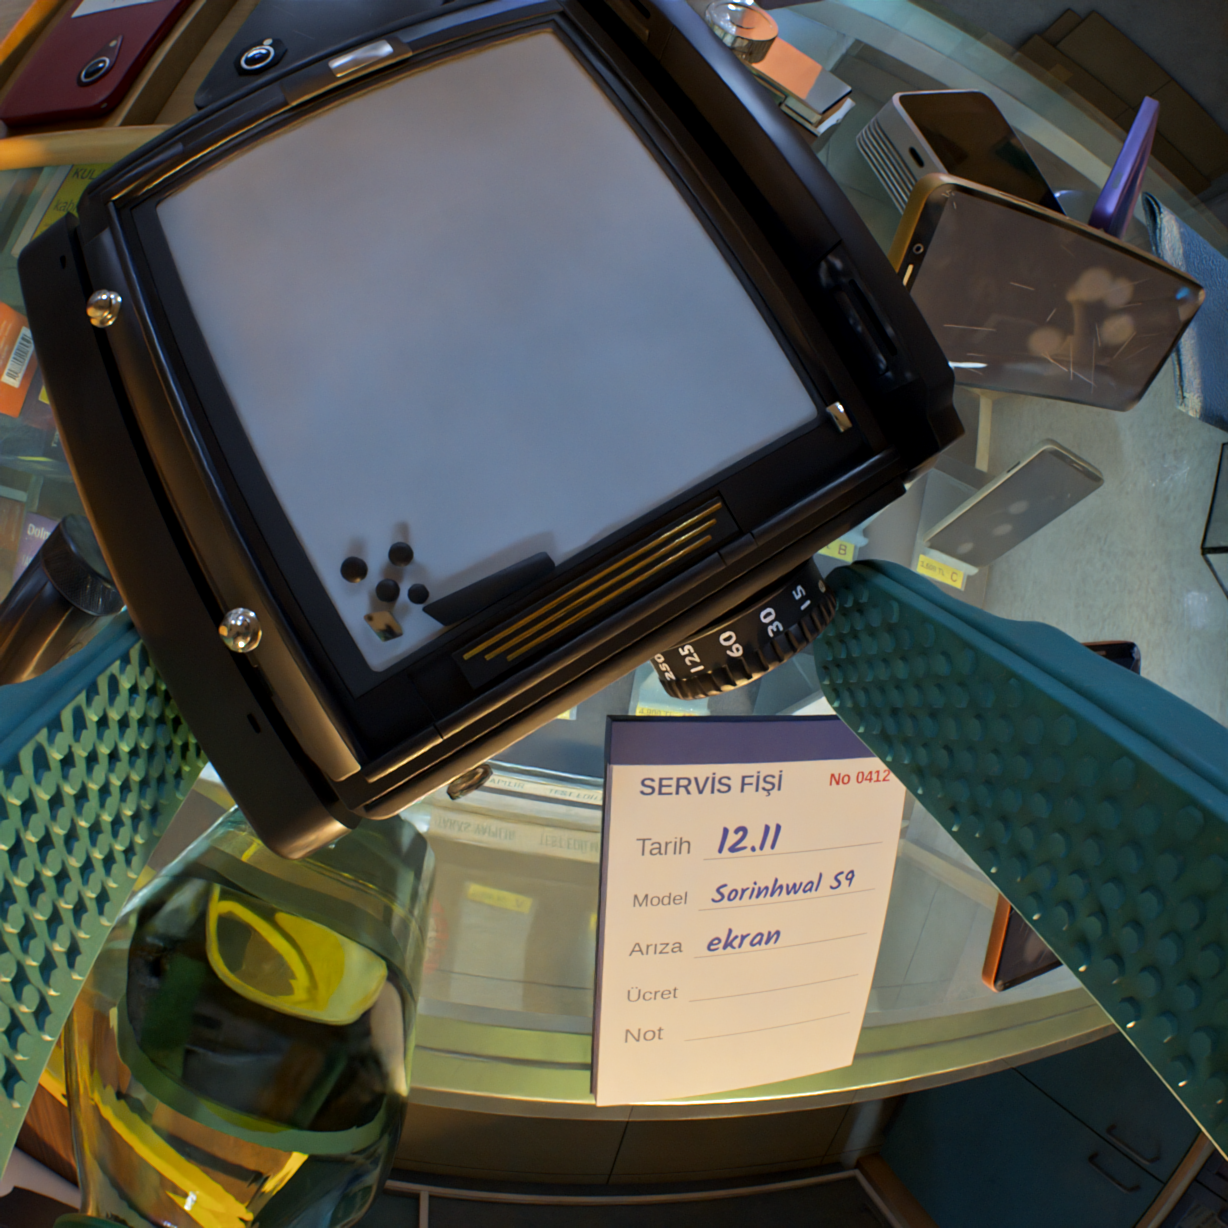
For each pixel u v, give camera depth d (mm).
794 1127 1266
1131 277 173
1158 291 178
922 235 160
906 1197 1119
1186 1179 494
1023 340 197
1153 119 178
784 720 195
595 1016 192
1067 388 219
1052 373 211
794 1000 198
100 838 52
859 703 92
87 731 53
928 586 86
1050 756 54
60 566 131
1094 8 726
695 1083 191
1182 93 801
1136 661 230
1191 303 182
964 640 69
